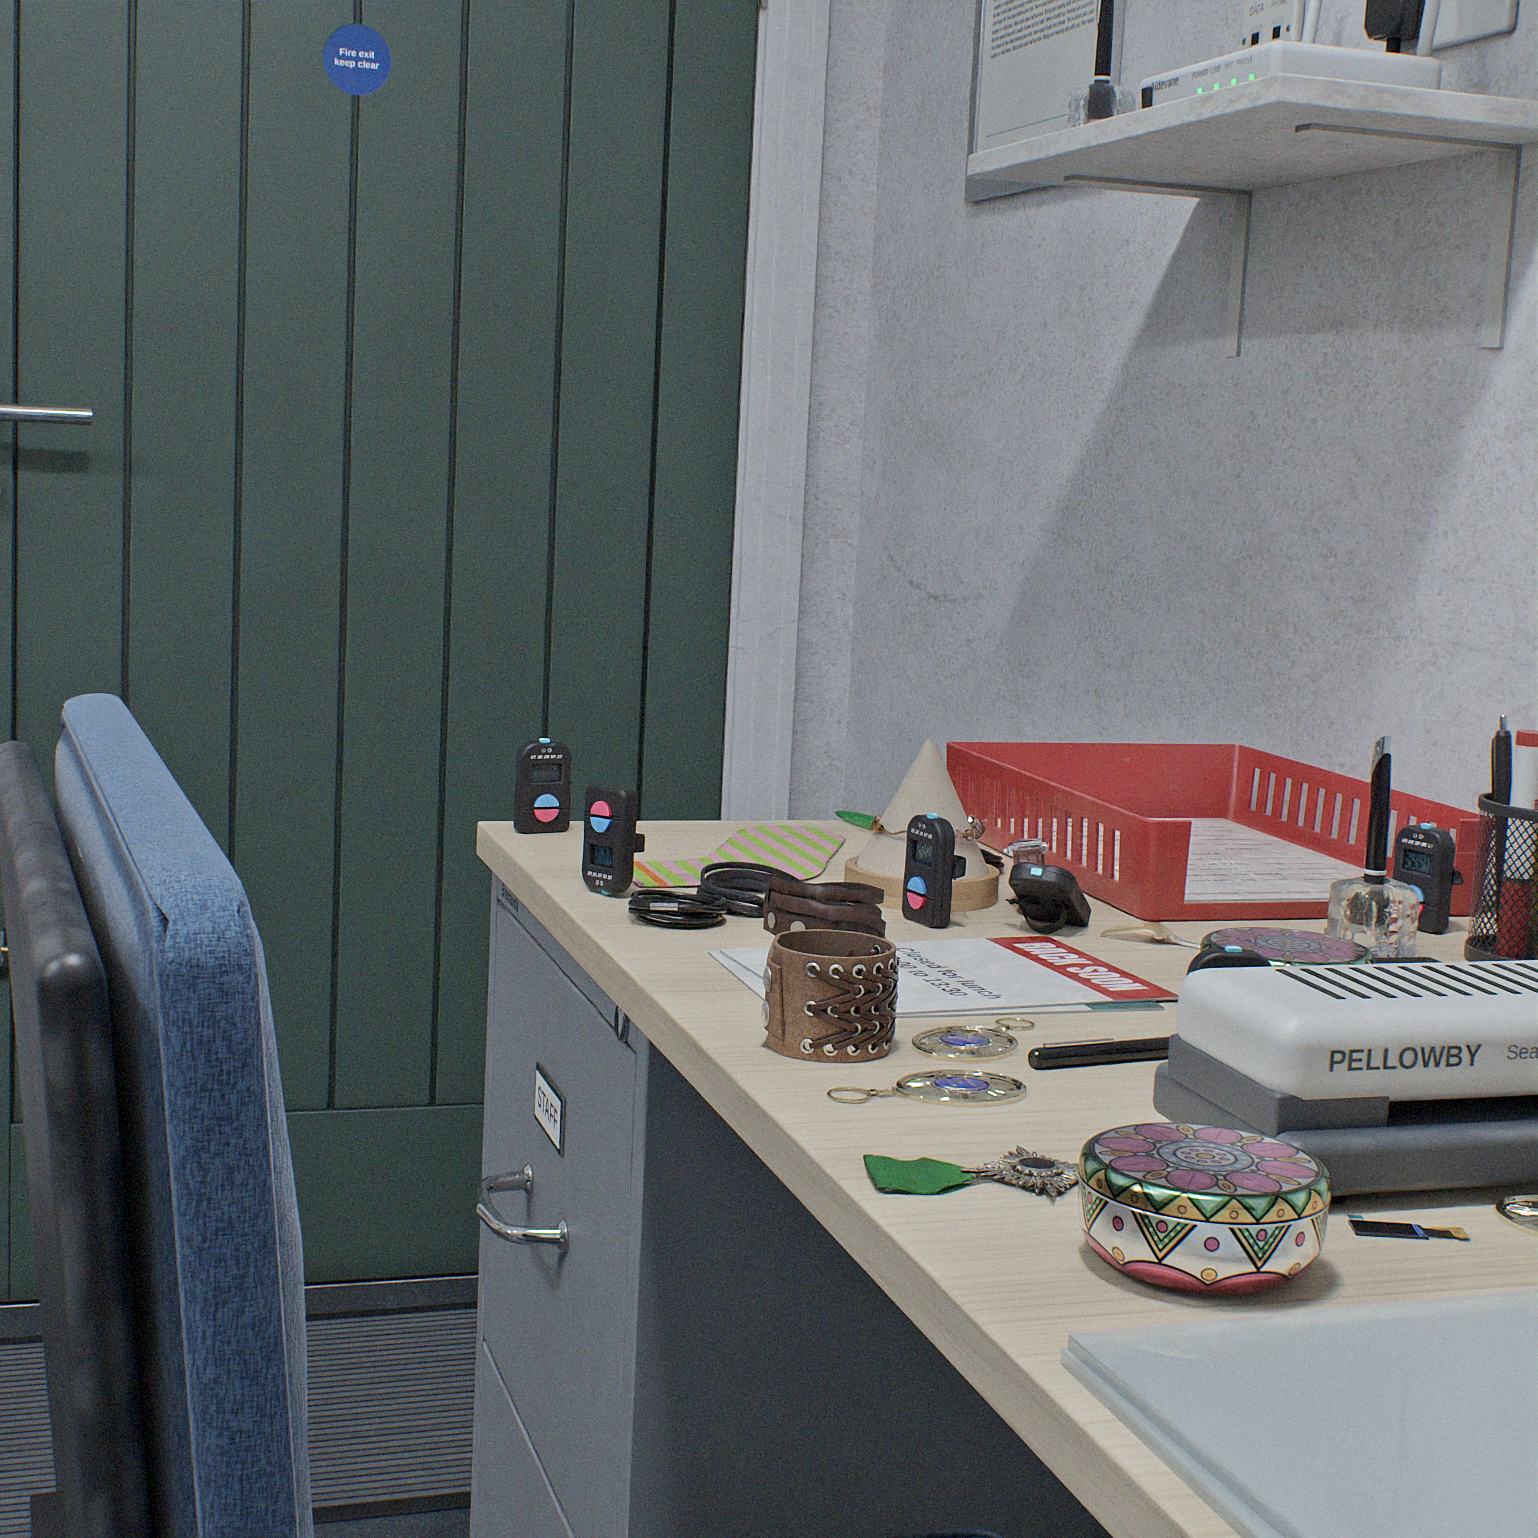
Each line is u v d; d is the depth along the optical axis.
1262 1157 0.822
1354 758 1.703
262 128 2.488
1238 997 0.927
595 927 1.330
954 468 2.461
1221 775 1.806
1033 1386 0.720
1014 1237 0.844
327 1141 2.667
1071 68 2.164
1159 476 2.005
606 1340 1.311
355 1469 2.226
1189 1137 0.841
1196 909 1.431
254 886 2.605
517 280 2.595
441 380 2.586
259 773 2.588
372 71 2.514
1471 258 1.566
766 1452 1.285
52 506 2.479
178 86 2.456
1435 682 1.604
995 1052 1.088
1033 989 1.219
